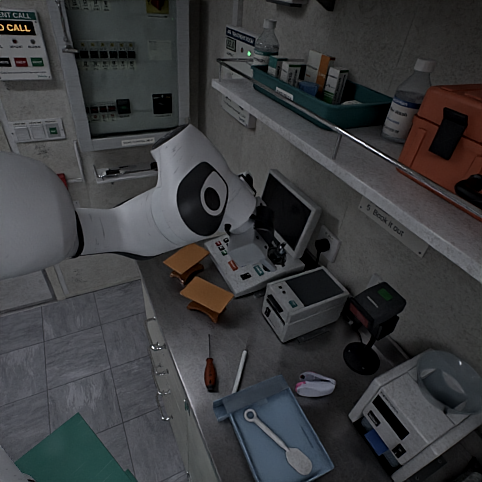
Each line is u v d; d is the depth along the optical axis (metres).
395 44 0.666
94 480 0.689
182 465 1.420
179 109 1.509
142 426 1.528
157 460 1.426
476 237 0.390
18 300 1.917
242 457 0.656
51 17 1.133
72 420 0.775
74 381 1.661
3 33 1.168
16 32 1.181
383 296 0.655
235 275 1.013
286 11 0.936
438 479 0.654
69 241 0.293
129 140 1.493
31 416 1.516
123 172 1.619
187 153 0.459
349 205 0.890
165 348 0.958
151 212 0.443
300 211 0.940
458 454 0.694
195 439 0.862
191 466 1.094
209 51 1.436
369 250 0.861
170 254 1.101
